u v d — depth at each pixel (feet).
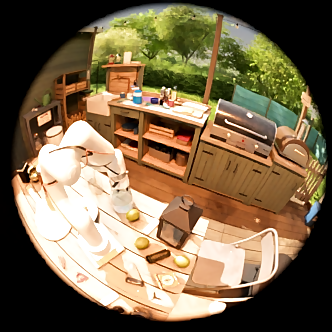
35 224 1.572
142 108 5.399
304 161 3.820
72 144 0.899
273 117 23.207
